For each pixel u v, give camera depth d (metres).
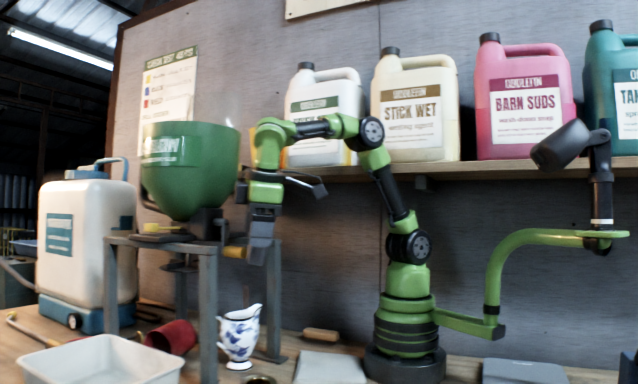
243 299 1.050
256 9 1.162
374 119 0.691
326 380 0.694
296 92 0.892
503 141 0.672
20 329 0.840
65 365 0.620
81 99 6.626
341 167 0.780
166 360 0.628
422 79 0.750
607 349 0.683
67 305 0.931
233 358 0.743
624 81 0.573
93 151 9.891
